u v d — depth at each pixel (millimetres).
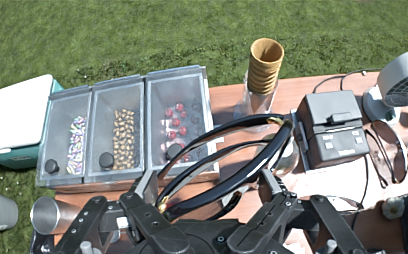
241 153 482
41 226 373
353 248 83
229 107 523
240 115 514
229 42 1560
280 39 1542
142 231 98
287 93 526
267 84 362
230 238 87
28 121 981
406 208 396
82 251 88
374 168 443
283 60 1473
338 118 391
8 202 1157
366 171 443
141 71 1526
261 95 390
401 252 368
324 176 449
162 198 173
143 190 141
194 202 150
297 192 443
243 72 1457
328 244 88
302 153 466
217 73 1459
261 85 366
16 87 1077
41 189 1268
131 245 428
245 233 89
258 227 97
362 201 417
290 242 408
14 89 1074
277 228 102
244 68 1468
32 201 1242
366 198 422
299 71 1433
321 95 426
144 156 411
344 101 418
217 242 96
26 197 1254
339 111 411
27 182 1292
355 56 1454
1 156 1072
